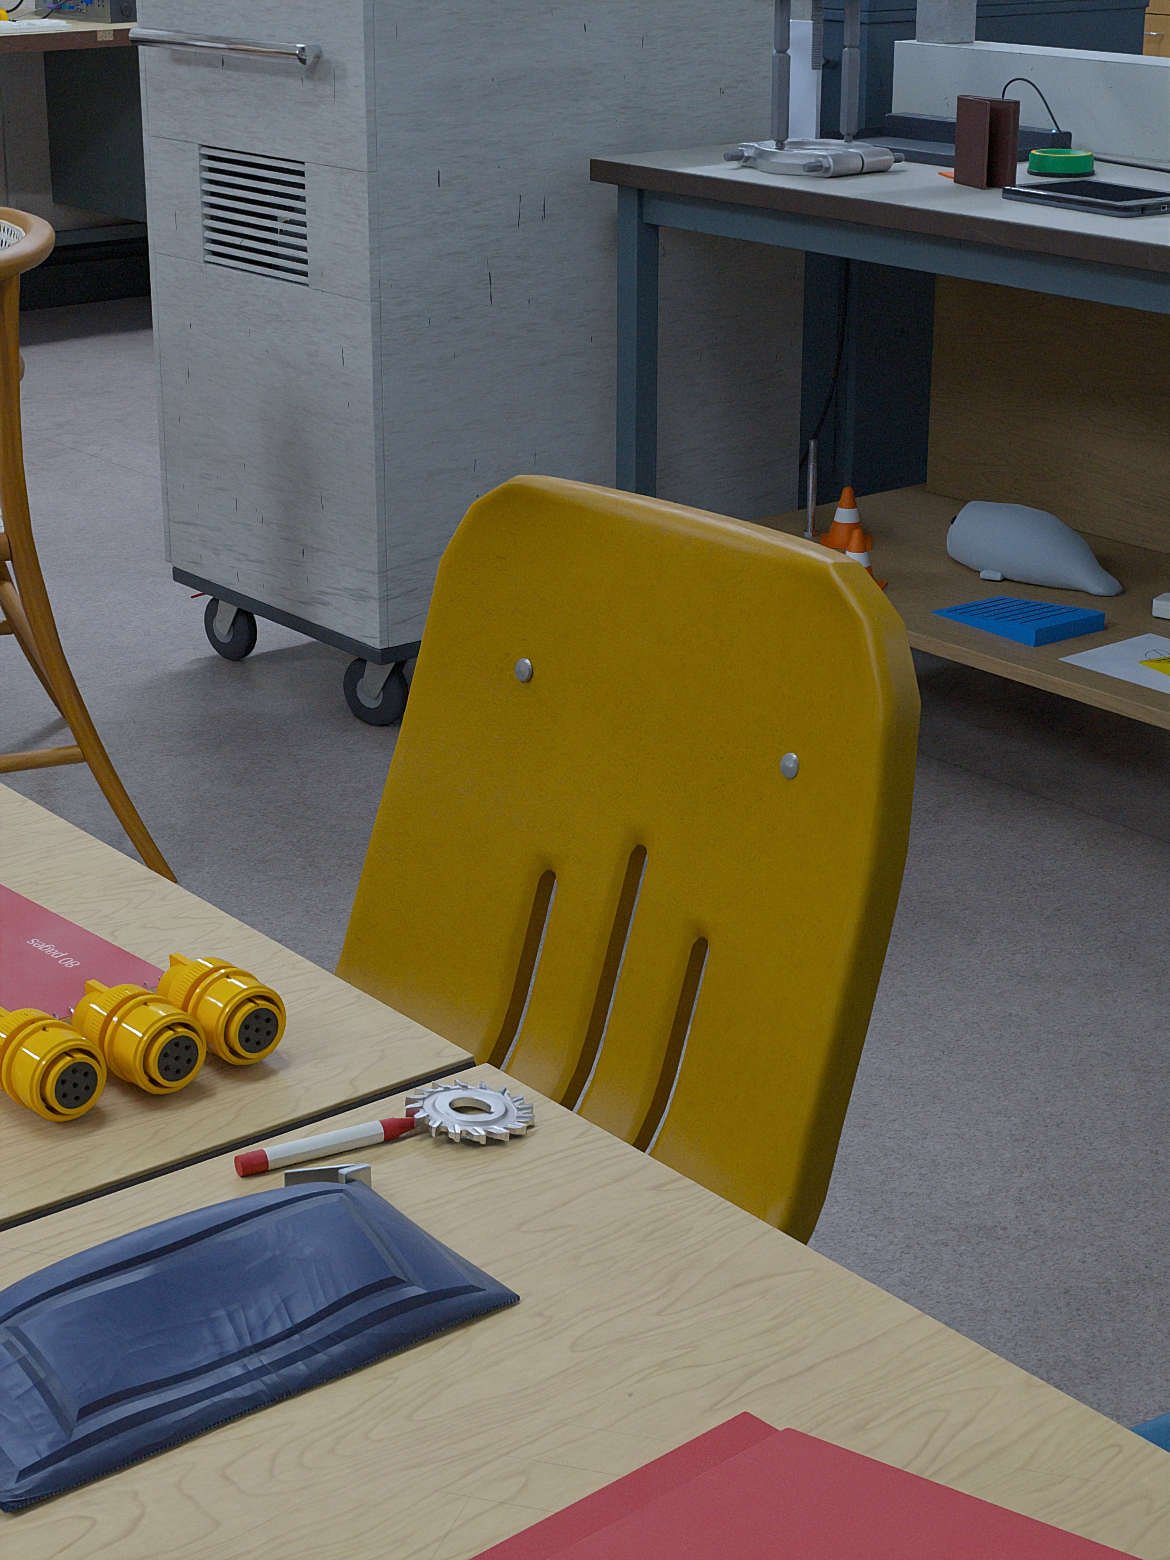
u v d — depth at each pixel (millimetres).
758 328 3704
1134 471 3534
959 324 3724
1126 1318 2170
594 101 3412
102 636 3986
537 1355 849
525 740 1572
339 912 2980
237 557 3666
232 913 2977
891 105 3765
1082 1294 2206
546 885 1574
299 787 3364
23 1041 996
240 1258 862
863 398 3890
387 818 1627
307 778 3396
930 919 2961
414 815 1618
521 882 1572
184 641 3961
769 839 1425
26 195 6569
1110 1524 763
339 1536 759
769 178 3168
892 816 1348
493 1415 817
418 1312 860
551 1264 903
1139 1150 2446
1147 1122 2498
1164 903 3004
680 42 3475
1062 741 3532
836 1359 847
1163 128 3322
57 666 3001
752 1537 737
